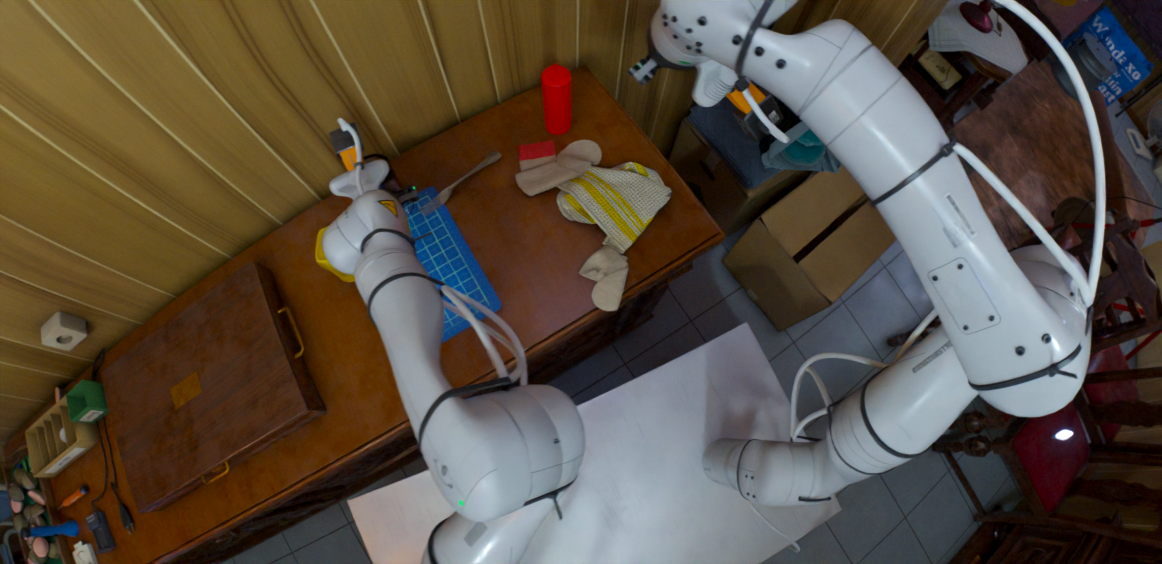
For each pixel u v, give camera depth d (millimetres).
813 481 538
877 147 238
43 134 387
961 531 1469
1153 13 1643
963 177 217
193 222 729
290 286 847
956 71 2081
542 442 313
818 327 1761
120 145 503
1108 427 1147
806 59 242
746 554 791
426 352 351
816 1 1307
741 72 283
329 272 858
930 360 337
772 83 269
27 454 665
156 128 532
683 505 824
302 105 697
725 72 431
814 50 238
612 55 1080
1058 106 2296
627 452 857
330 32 614
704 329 1753
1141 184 2140
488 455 285
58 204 477
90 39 358
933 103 1987
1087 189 2069
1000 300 210
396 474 1552
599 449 858
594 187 881
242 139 668
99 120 447
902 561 1444
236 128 642
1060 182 2067
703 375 907
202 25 465
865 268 1400
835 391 1678
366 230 478
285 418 701
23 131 357
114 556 628
